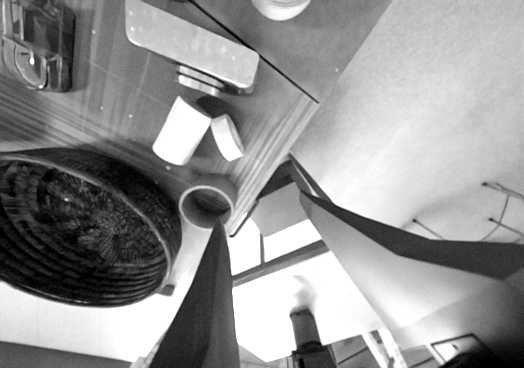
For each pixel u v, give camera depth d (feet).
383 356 3.296
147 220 0.642
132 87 0.652
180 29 0.422
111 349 1.454
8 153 0.513
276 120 0.729
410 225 4.249
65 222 0.911
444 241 0.174
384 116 3.026
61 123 0.700
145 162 0.790
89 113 0.687
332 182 3.596
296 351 1.067
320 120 3.012
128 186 0.651
